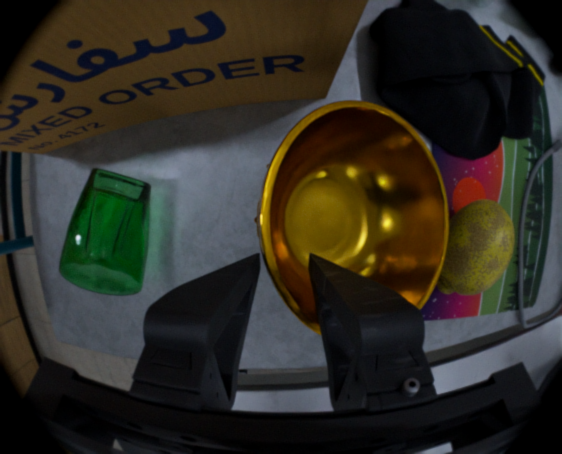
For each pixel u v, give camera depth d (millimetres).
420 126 238
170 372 61
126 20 83
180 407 54
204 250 258
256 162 249
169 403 54
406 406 54
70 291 266
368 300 82
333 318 113
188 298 81
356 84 240
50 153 247
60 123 175
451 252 205
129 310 266
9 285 967
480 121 216
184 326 68
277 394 341
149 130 246
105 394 52
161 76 151
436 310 261
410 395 55
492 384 53
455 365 338
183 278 261
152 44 110
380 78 218
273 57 151
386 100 234
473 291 198
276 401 342
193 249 258
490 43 200
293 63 162
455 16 192
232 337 106
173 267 260
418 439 62
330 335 107
